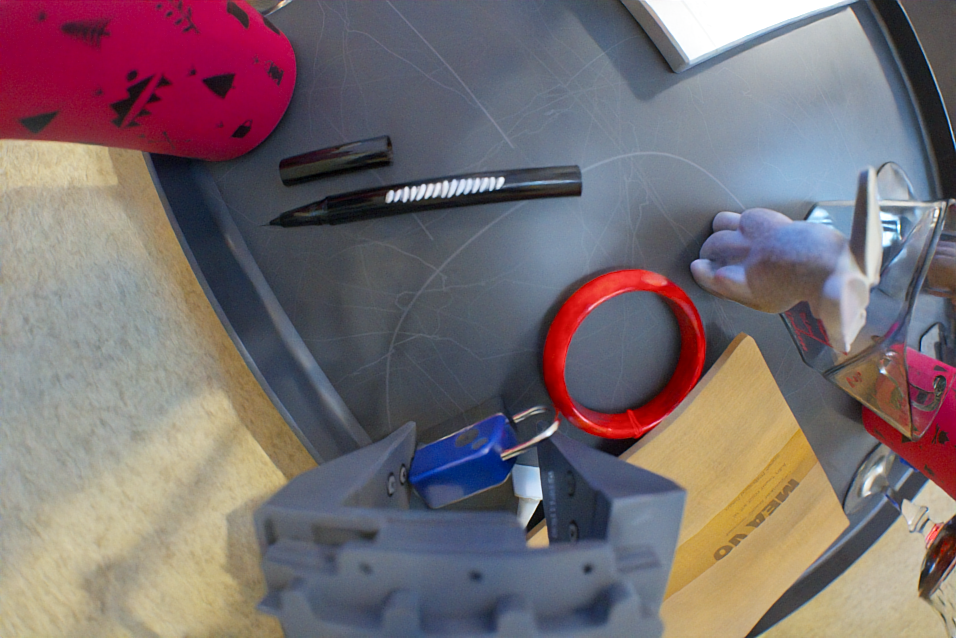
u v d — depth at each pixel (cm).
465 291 14.6
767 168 12.4
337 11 12.0
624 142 12.8
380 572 5.7
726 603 18.4
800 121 11.5
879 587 13.5
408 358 15.4
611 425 14.2
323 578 5.7
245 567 11.6
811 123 11.4
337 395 16.0
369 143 12.4
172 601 7.8
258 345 13.4
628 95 12.3
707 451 14.7
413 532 6.7
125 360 11.3
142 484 9.5
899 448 10.4
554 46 12.0
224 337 17.8
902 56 7.9
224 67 8.0
